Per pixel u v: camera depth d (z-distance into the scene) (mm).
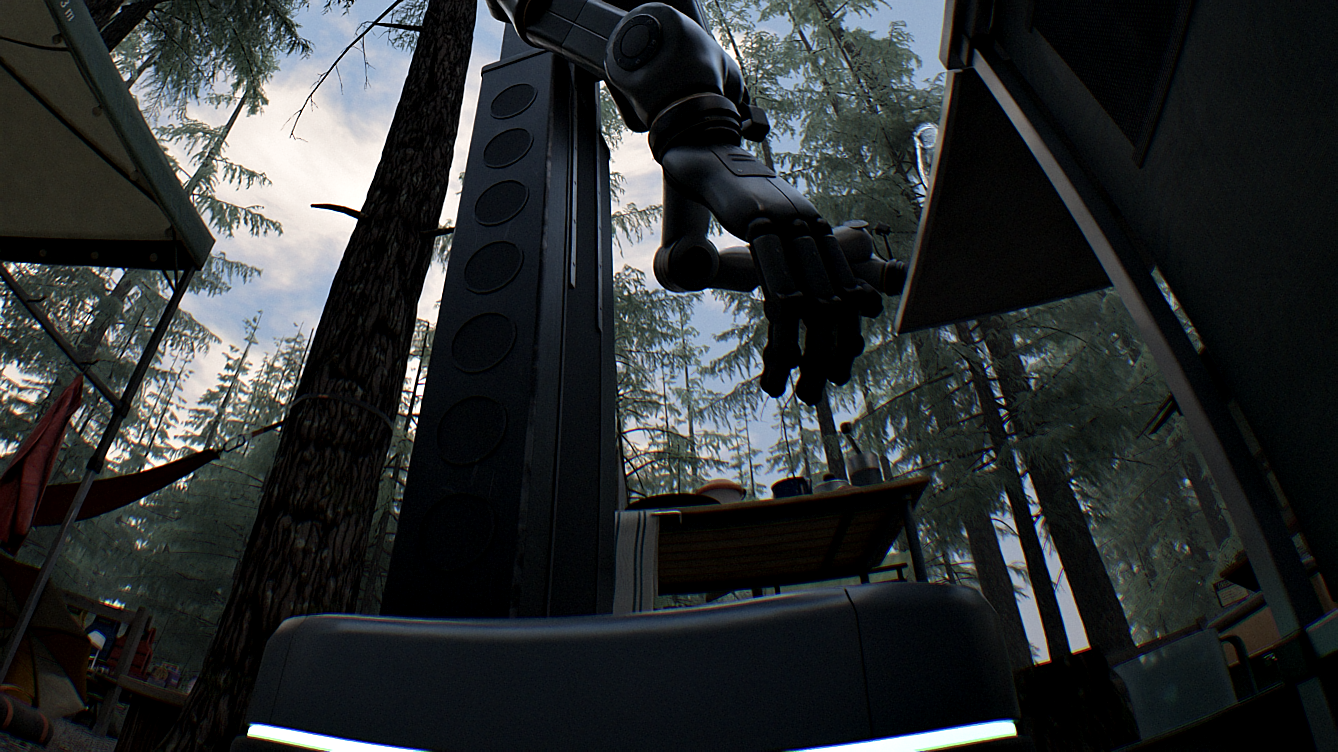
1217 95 313
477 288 662
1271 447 231
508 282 651
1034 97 707
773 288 351
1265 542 201
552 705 251
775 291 350
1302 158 239
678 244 1098
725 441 36568
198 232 2996
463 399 558
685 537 1226
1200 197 329
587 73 1113
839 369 347
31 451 1810
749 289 1097
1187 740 218
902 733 182
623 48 523
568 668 264
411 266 3351
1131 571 18209
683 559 1302
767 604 255
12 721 1262
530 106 874
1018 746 169
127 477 2589
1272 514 210
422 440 540
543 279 638
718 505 1153
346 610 2036
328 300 3211
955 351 9542
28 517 1660
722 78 520
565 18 707
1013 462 8102
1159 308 354
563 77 947
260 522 2250
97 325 18668
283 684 308
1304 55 238
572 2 709
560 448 538
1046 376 8222
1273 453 228
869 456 1292
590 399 637
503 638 292
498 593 401
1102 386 8233
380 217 3547
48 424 1907
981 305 891
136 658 4835
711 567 1317
